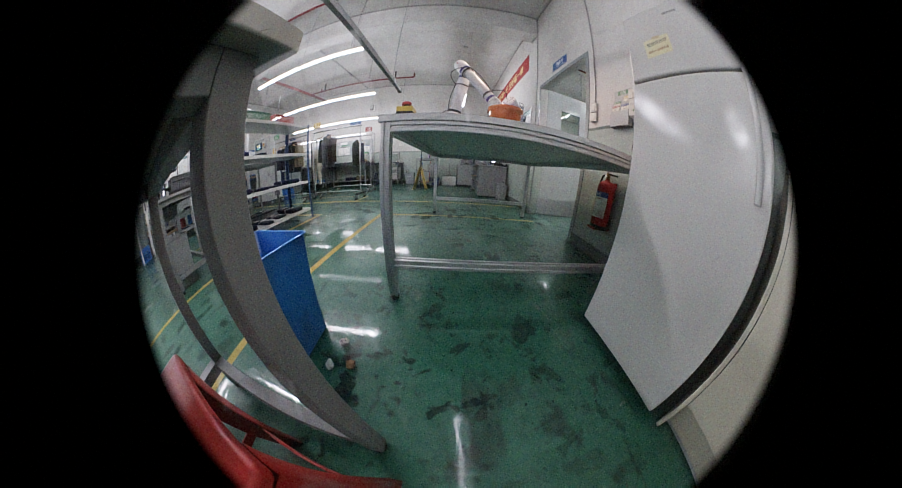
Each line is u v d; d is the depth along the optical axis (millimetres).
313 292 565
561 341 692
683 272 314
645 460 148
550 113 2403
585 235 1614
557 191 2928
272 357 95
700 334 216
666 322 347
